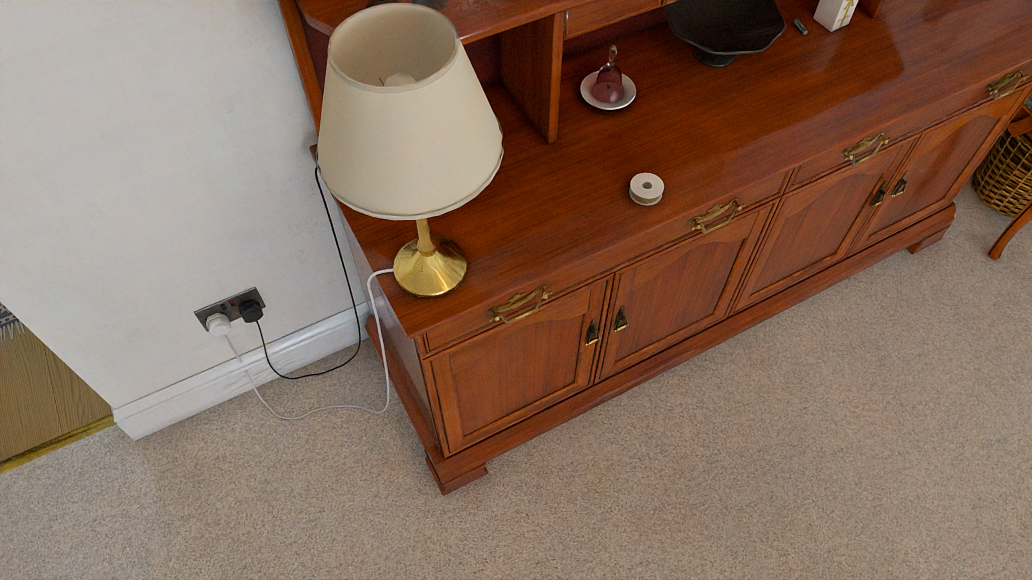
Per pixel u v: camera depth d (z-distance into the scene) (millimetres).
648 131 1435
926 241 2176
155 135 1282
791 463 1867
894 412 1940
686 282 1640
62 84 1132
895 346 2046
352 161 917
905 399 1960
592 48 1565
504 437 1771
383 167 906
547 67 1277
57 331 1514
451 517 1798
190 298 1633
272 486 1839
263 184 1487
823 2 1577
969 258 2206
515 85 1443
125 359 1679
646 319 1690
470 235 1301
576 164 1390
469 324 1304
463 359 1396
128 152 1281
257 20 1212
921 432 1909
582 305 1464
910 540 1761
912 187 1881
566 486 1839
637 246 1385
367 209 955
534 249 1285
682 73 1524
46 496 1823
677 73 1524
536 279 1252
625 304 1555
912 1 1657
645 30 1597
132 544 1761
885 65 1539
